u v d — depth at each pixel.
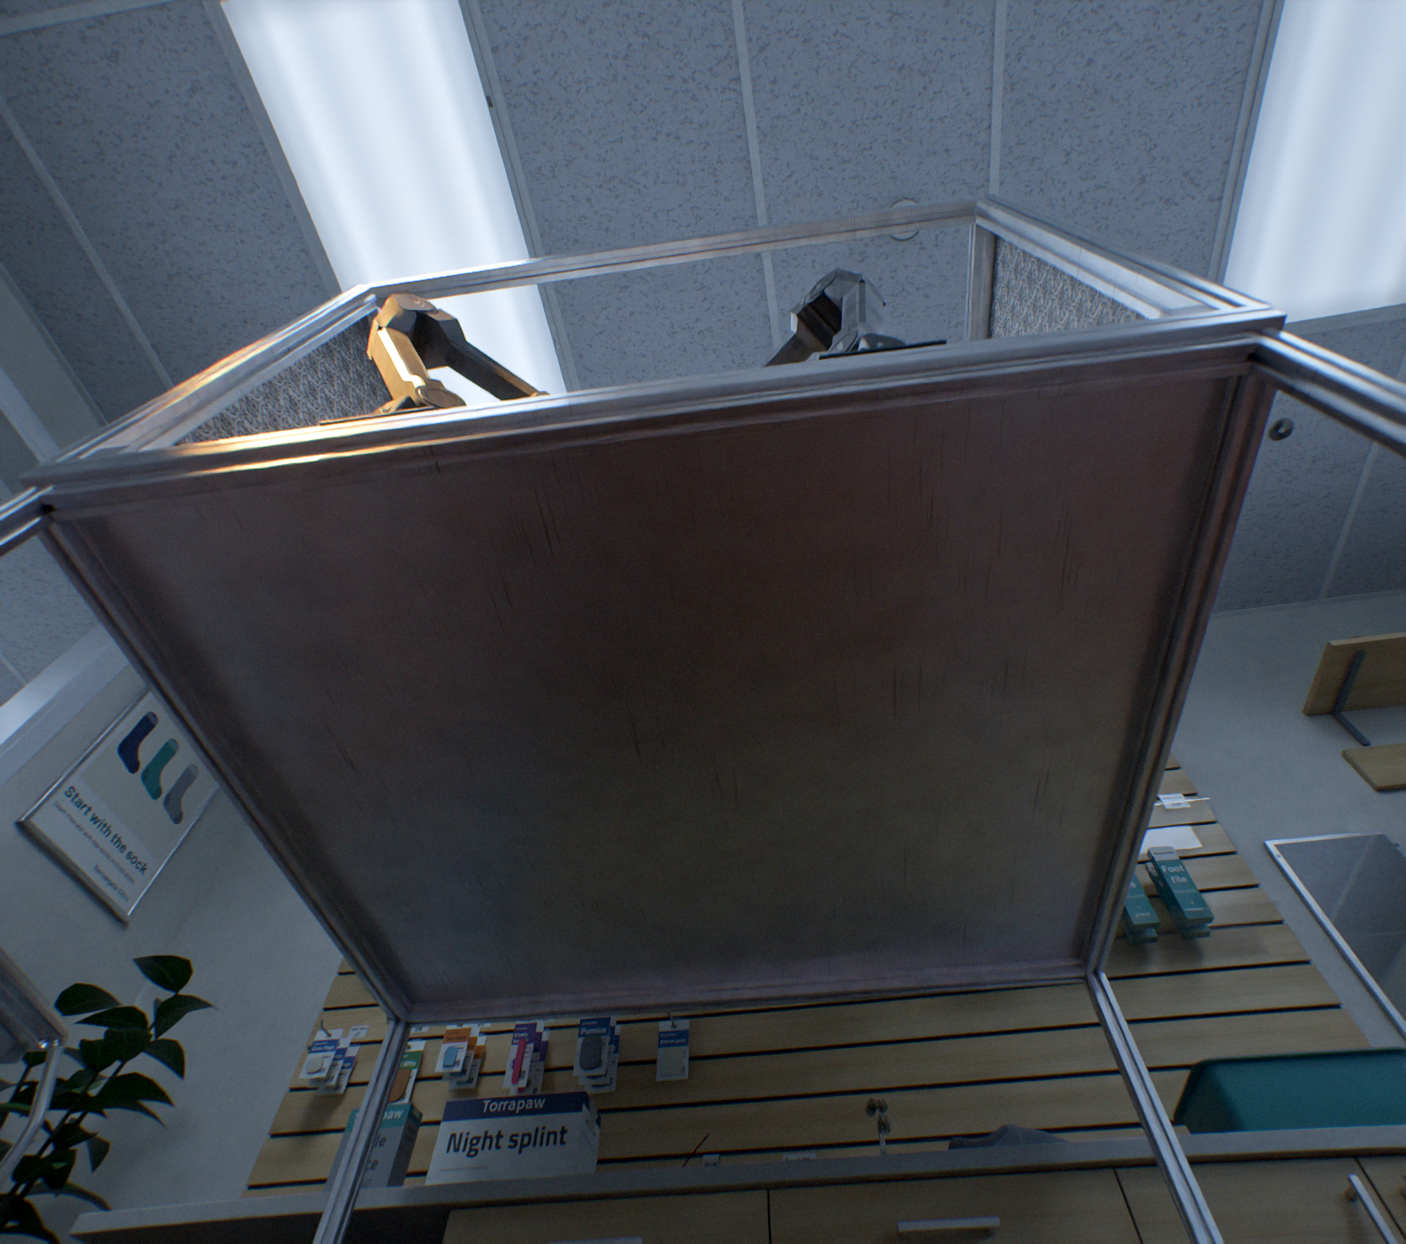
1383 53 1.817
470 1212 1.280
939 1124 1.600
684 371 2.253
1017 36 1.797
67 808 2.060
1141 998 1.736
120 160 1.939
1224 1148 1.169
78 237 2.037
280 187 1.973
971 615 0.871
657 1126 1.685
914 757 1.000
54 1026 1.179
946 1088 1.653
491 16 1.773
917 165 1.949
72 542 0.783
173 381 2.262
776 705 0.948
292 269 2.086
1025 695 0.940
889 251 2.065
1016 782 1.028
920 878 1.147
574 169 1.952
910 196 1.973
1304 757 2.214
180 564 0.830
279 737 0.979
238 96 1.861
